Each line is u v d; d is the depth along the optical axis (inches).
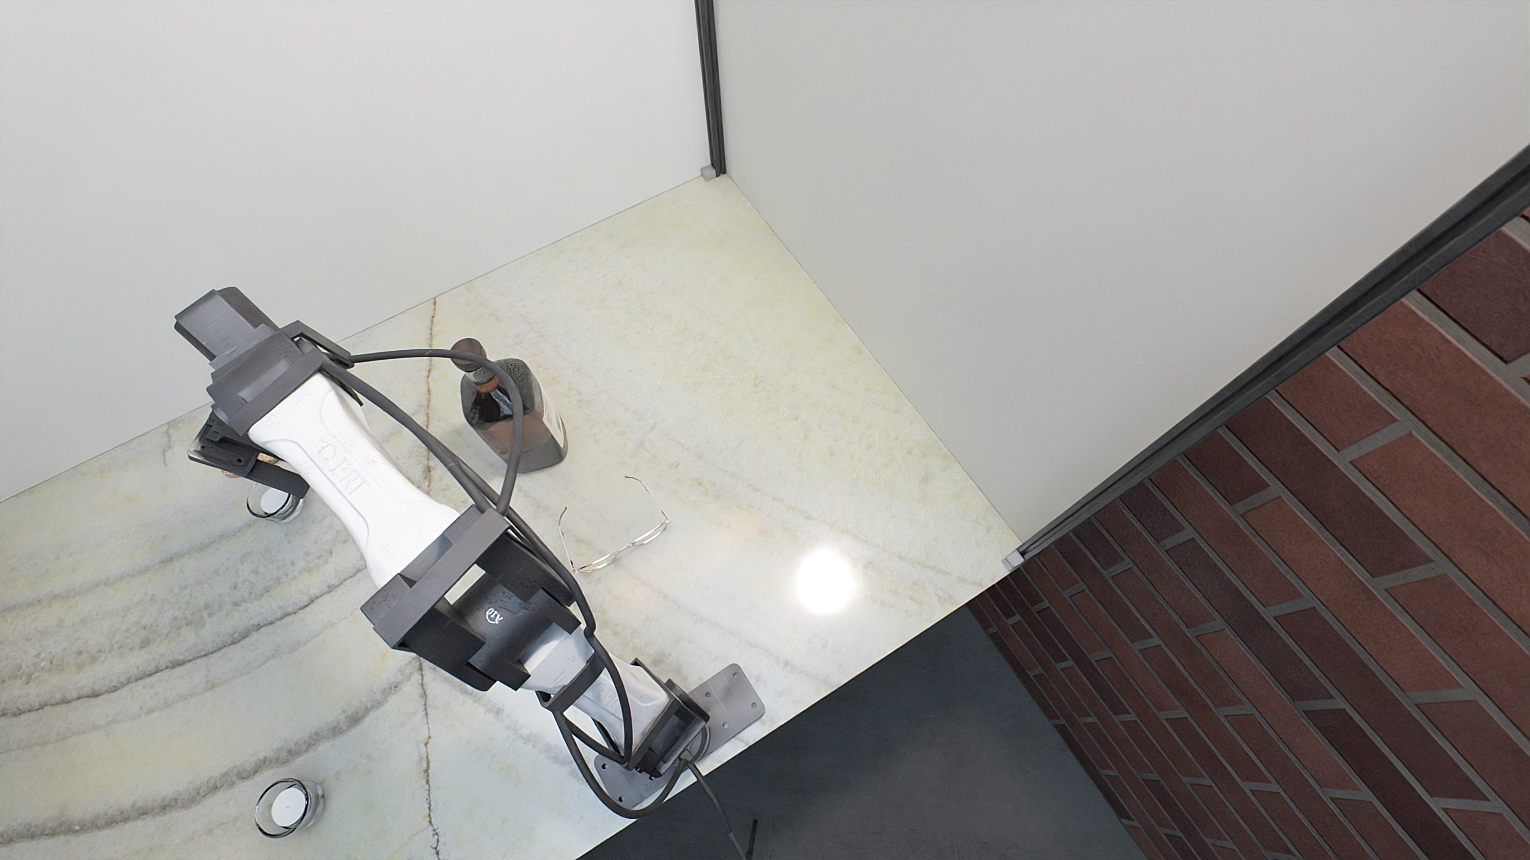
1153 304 19.42
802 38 28.82
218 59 25.78
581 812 29.07
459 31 29.76
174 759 30.26
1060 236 21.35
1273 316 16.35
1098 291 21.07
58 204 26.64
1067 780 55.30
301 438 17.71
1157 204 17.70
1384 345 19.57
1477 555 19.96
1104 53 16.89
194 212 29.77
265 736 30.63
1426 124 11.92
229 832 28.95
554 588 18.28
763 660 31.64
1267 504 26.14
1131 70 16.48
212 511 35.47
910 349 34.21
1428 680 23.40
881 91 25.81
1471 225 11.59
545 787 29.52
